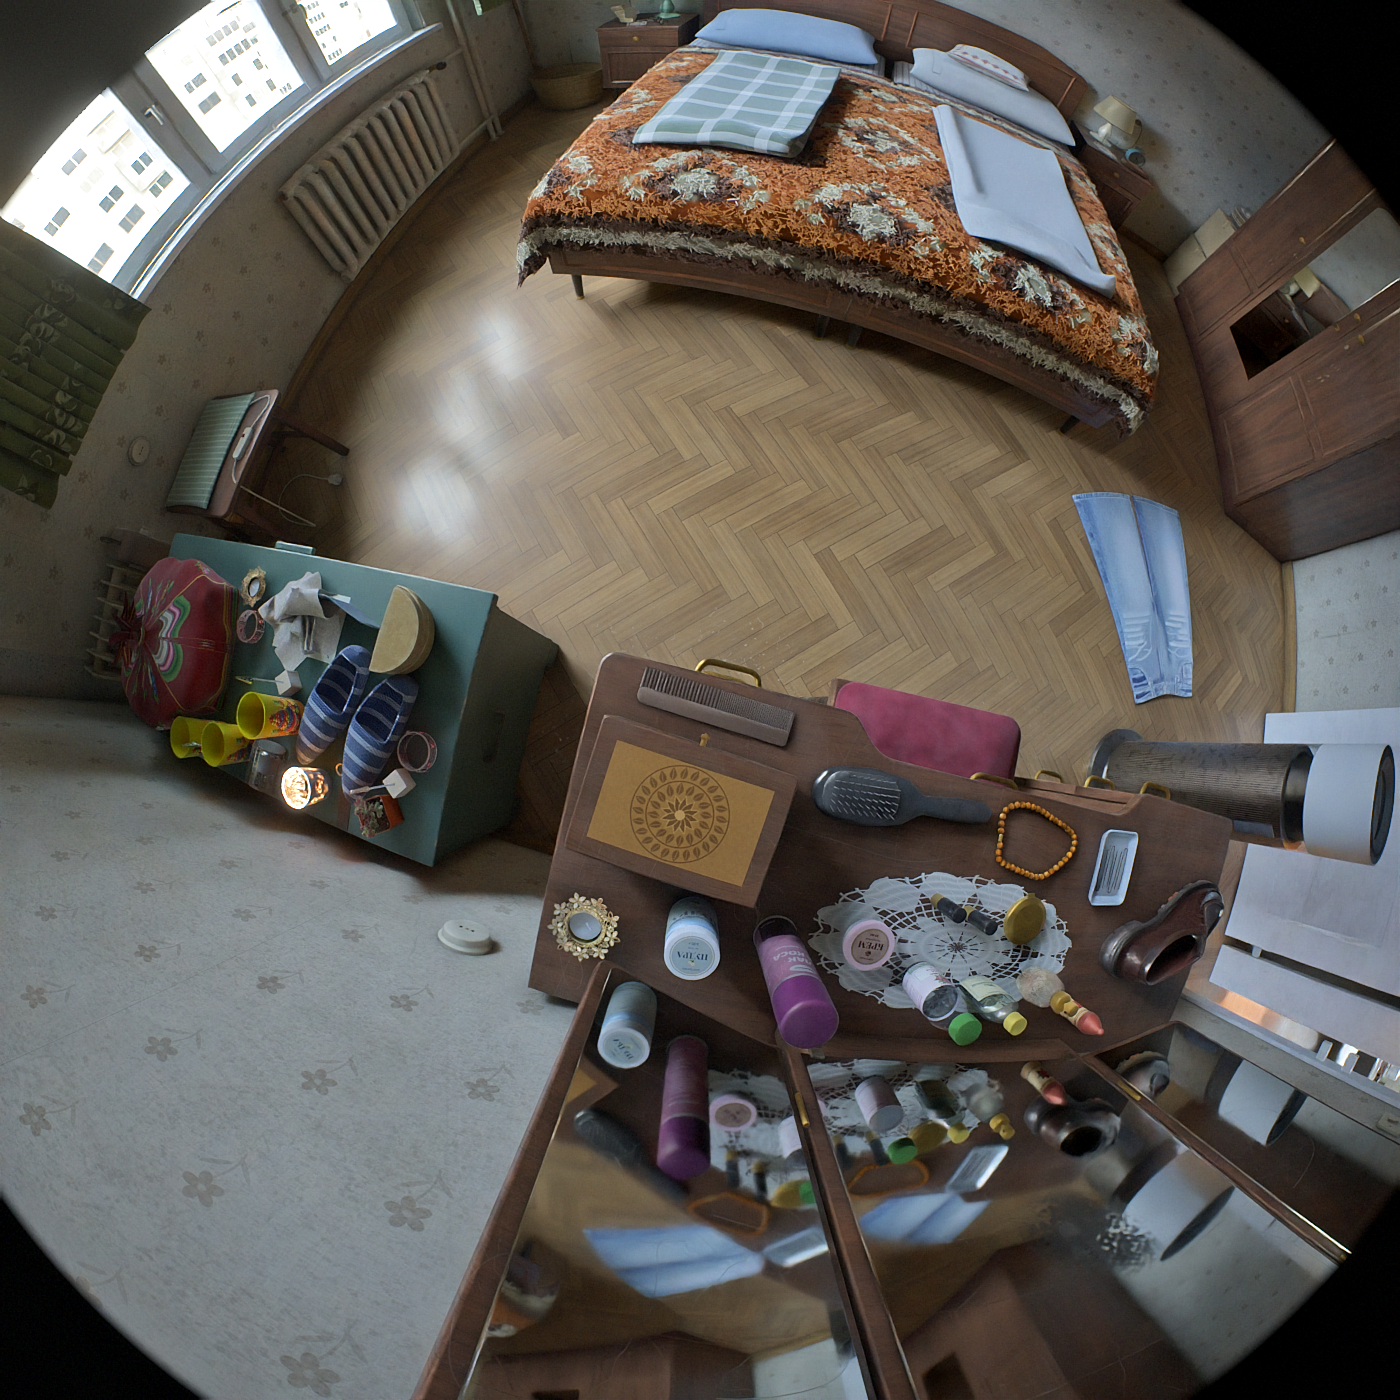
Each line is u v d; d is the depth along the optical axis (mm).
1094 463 1356
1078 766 1315
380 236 1215
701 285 1201
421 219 1399
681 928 492
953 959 585
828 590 1331
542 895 963
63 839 337
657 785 509
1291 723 1163
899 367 1363
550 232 1020
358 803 721
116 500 764
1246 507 1228
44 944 185
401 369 1360
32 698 576
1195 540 1350
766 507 1340
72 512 611
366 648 820
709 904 578
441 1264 180
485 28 766
